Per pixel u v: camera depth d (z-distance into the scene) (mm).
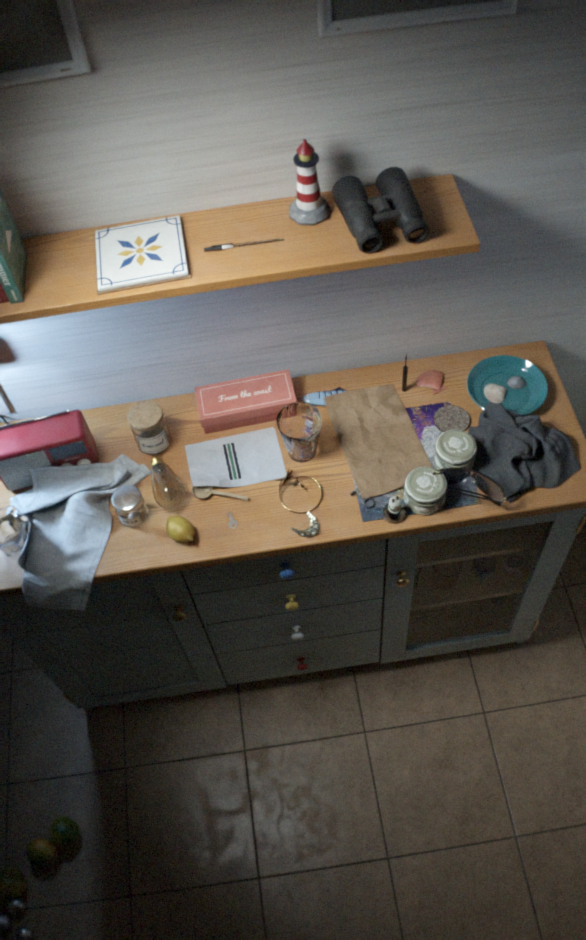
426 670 2318
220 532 1632
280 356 1800
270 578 1746
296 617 1929
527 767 2150
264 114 1312
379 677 2318
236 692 2327
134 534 1645
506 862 2027
